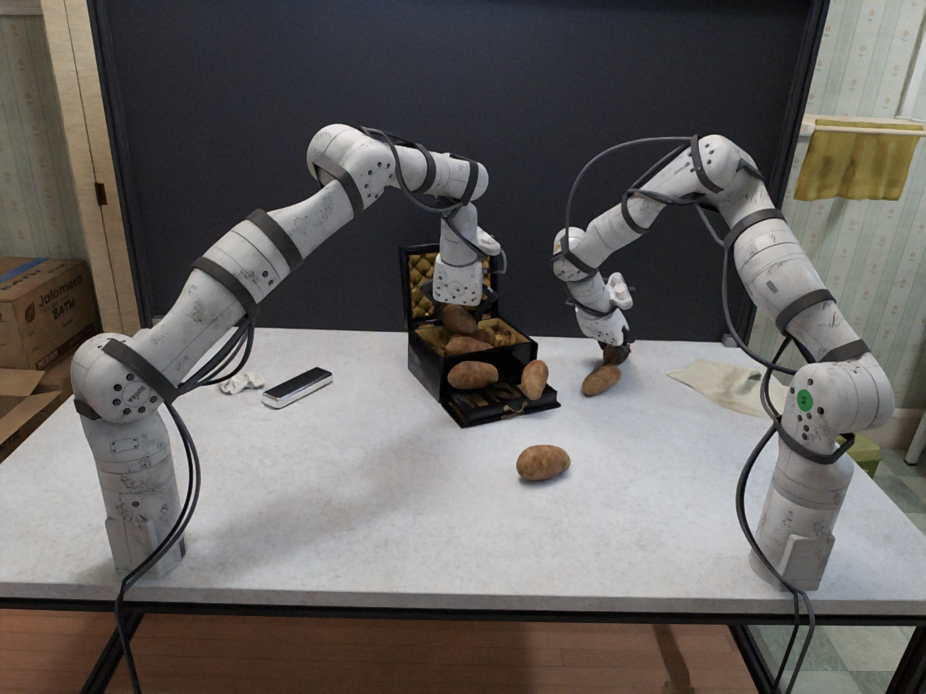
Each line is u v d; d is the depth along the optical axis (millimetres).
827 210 2380
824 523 887
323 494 1093
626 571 961
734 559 992
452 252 1299
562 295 1664
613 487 1142
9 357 2074
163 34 1401
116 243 1907
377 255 1613
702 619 952
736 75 1451
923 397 2708
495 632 1850
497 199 1560
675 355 1642
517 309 1678
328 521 1033
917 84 2180
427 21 1399
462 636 1832
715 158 1027
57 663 1695
